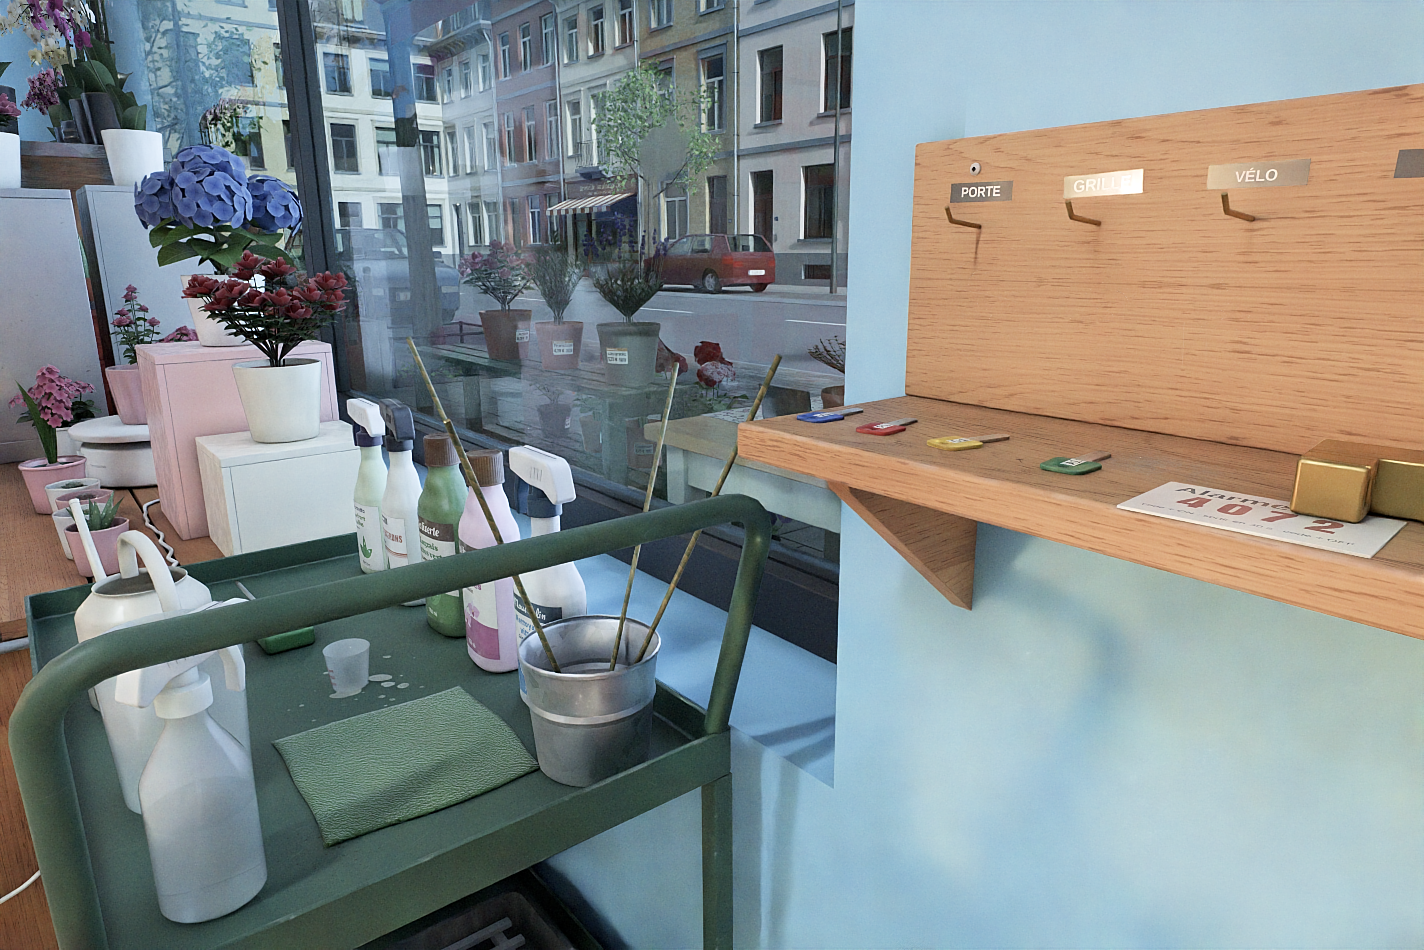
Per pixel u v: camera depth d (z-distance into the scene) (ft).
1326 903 1.573
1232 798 1.674
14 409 6.905
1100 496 1.229
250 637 1.565
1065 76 1.710
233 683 2.167
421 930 3.707
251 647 3.521
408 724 2.929
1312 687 1.537
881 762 2.397
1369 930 1.526
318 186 7.767
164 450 5.052
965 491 1.364
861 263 2.181
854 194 2.165
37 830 1.498
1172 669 1.726
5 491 6.122
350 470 4.843
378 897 2.054
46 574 4.529
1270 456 1.453
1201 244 1.523
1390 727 1.455
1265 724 1.607
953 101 1.910
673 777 2.569
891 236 2.097
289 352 5.211
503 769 2.666
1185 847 1.762
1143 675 1.775
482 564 1.819
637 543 2.065
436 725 2.922
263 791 2.580
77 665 1.413
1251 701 1.620
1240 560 1.066
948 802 2.232
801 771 2.671
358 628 3.691
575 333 7.056
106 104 8.502
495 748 2.780
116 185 7.723
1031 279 1.782
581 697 2.486
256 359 5.109
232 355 5.028
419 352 8.601
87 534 3.603
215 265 5.256
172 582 2.900
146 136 7.666
